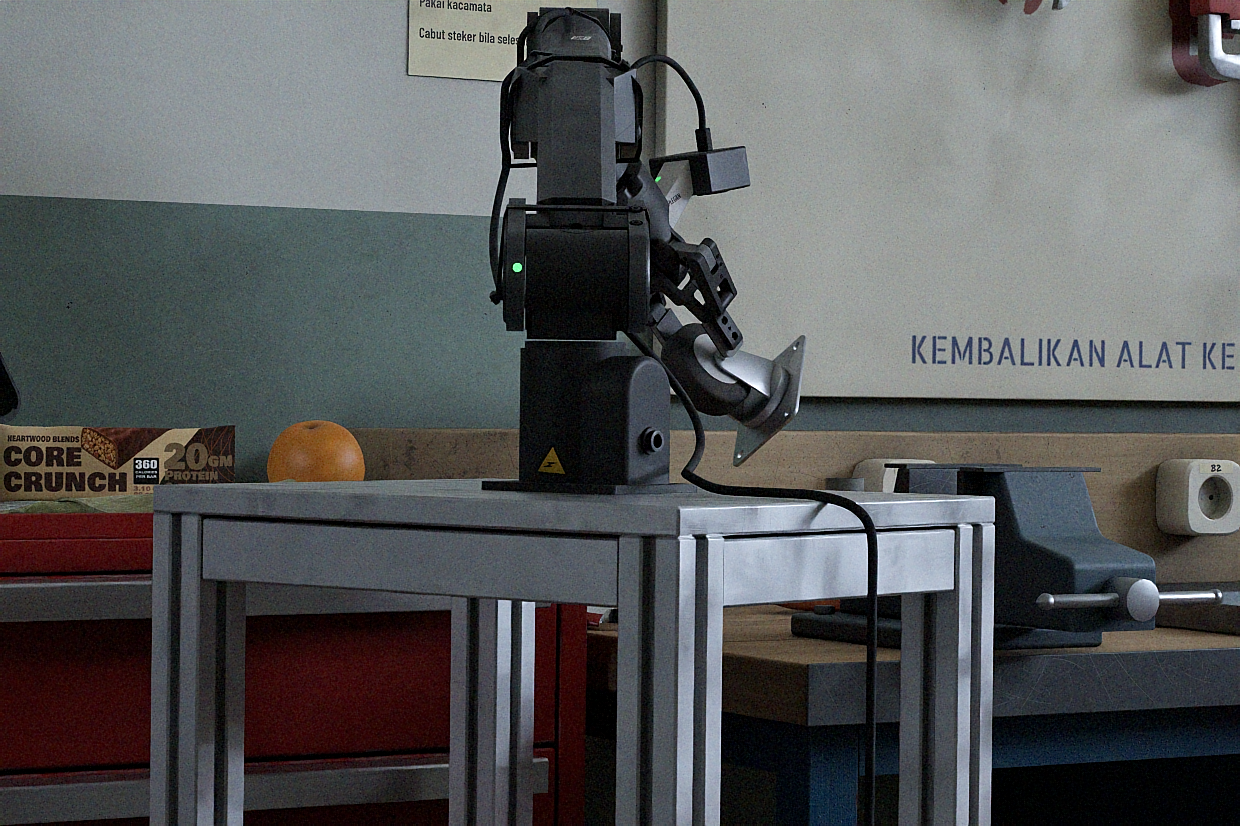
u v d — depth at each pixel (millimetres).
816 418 2896
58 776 2054
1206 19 3035
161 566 1876
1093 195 3029
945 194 2941
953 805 1844
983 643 1864
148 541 2083
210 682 1865
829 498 1737
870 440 2805
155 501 1879
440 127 2700
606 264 1848
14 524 2037
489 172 2724
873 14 2899
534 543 1700
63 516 2053
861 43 2892
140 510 2187
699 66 2806
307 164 2639
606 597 1669
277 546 1819
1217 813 2582
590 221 1924
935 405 2963
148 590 2047
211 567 1852
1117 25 3041
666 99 2790
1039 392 2999
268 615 2127
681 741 1642
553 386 1847
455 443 2598
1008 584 2140
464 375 2715
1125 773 2681
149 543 2083
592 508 1673
